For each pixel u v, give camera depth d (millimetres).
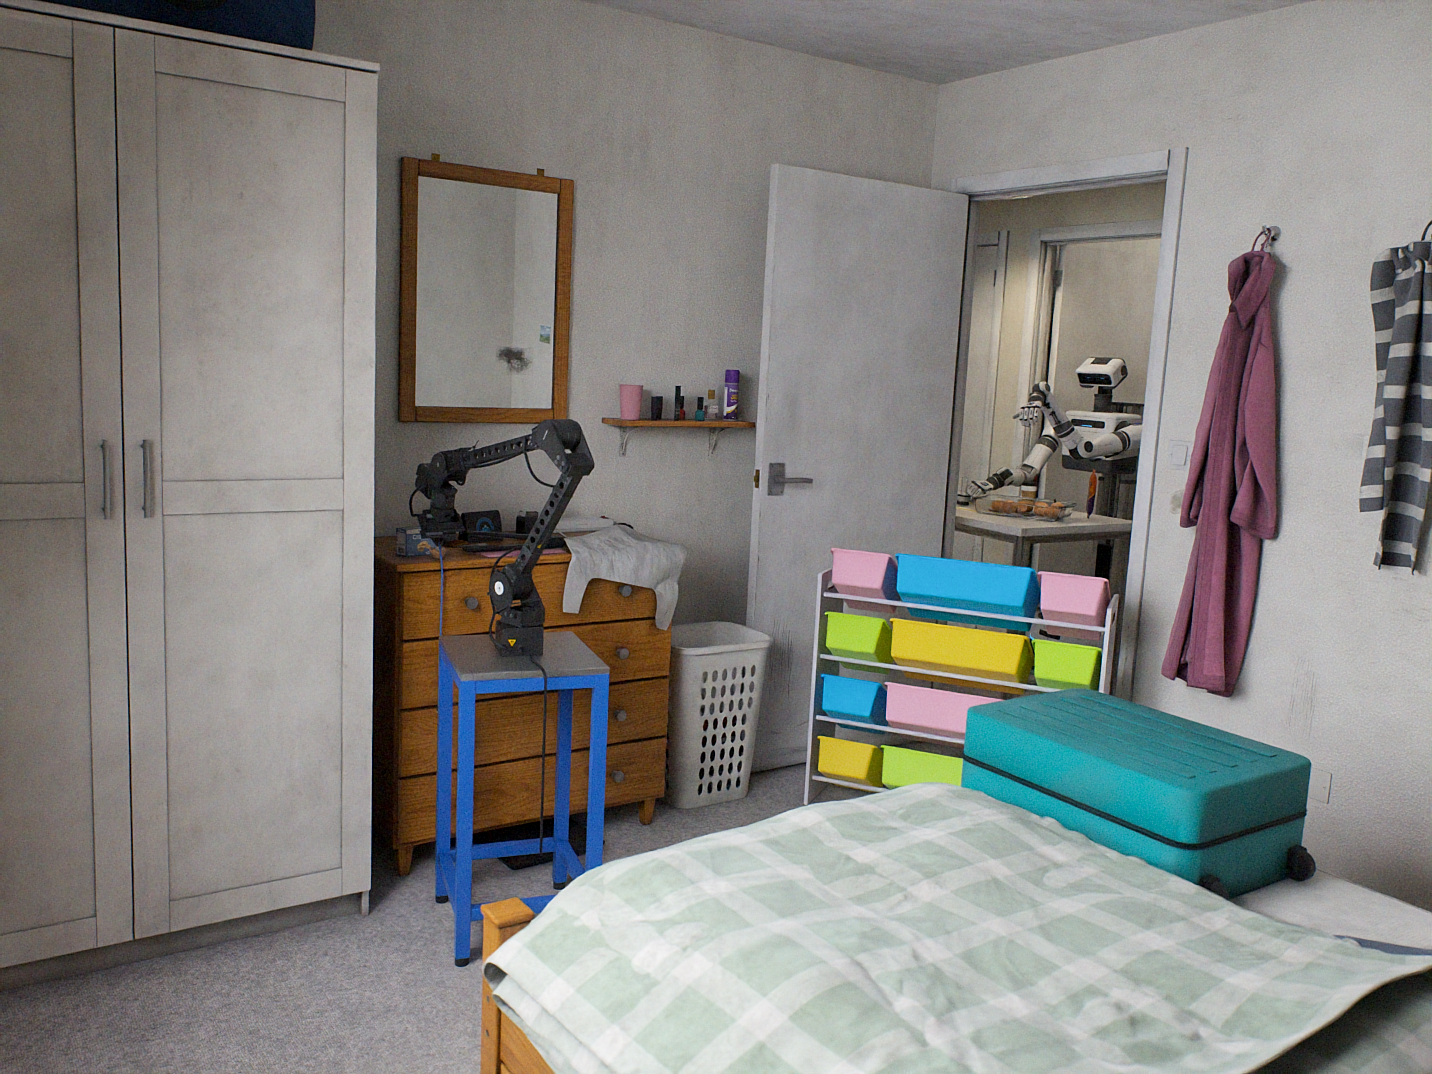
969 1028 1364
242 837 2669
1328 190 3124
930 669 3572
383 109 3190
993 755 2247
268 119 2481
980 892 1731
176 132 2388
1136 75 3590
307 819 2747
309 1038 2365
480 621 3075
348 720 2762
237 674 2610
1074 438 4963
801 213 3767
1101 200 5256
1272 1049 1271
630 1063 1391
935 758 3555
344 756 2769
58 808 2448
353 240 2609
